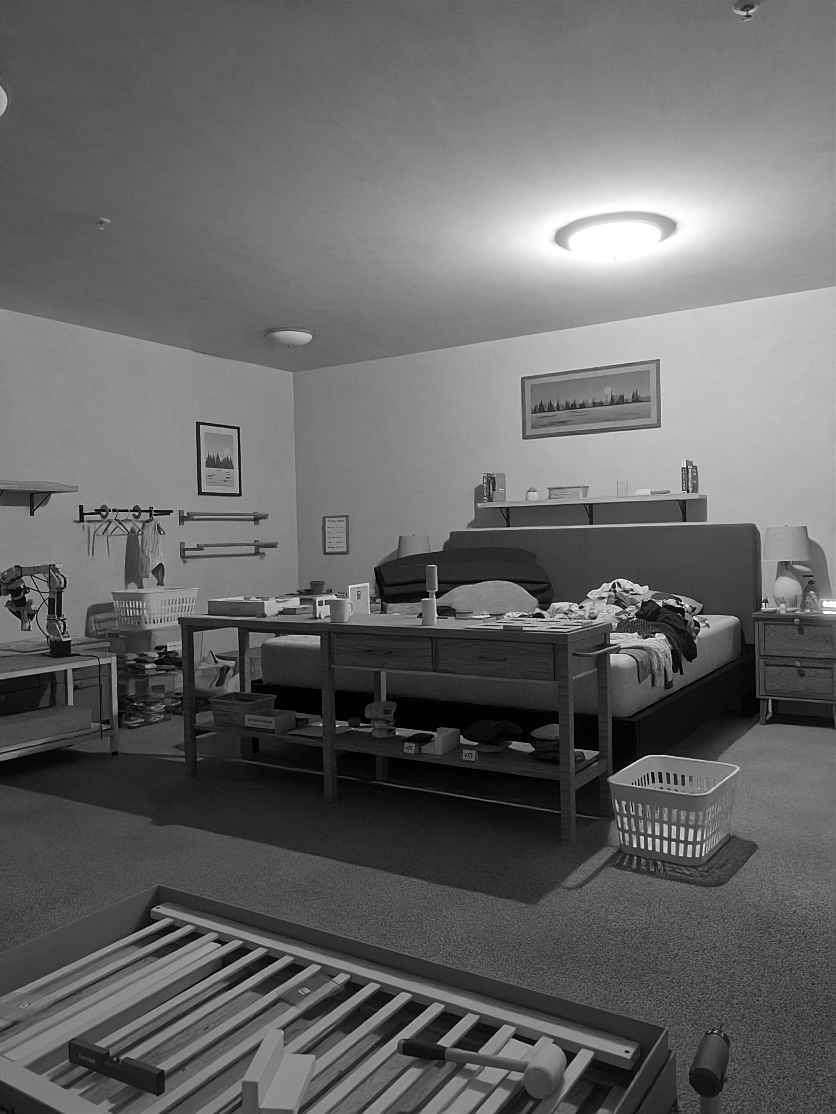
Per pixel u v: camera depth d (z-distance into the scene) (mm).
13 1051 1738
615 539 5571
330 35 2367
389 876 2806
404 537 6242
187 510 6156
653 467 5532
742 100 2778
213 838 3205
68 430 5362
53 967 2155
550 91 2693
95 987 2098
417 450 6483
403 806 3534
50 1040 1774
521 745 3511
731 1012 1969
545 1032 1734
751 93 2734
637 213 3741
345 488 6854
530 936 2364
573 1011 1773
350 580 6853
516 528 6063
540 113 2832
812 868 2791
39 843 3195
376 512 6700
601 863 2875
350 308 5173
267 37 2369
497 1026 1791
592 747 3455
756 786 3696
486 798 3616
